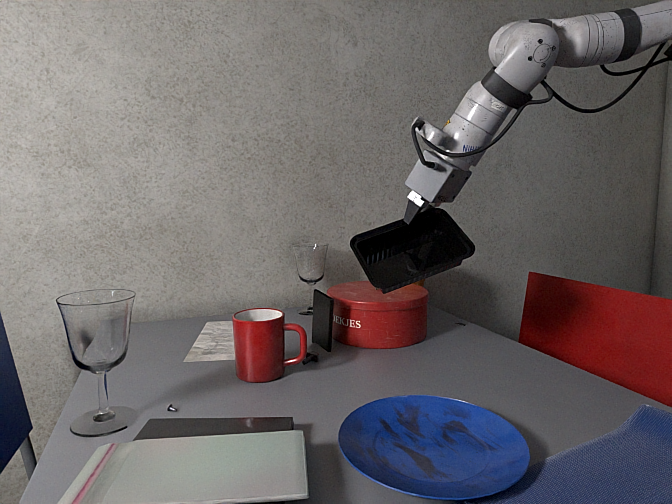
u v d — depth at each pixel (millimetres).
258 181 1063
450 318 996
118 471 409
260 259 1087
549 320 1043
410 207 710
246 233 1067
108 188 954
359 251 709
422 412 554
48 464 469
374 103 1141
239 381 675
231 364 742
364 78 1124
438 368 717
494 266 1334
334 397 619
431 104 1198
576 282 987
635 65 1437
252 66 1027
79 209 940
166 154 986
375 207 1176
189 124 995
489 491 396
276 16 1032
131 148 960
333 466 463
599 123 1412
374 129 1149
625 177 1480
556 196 1386
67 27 893
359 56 1112
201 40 983
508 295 1366
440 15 1176
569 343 991
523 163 1327
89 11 903
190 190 1012
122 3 922
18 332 927
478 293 1326
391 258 733
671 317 806
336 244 1151
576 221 1427
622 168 1470
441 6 1174
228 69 1009
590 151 1413
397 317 801
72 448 498
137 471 408
